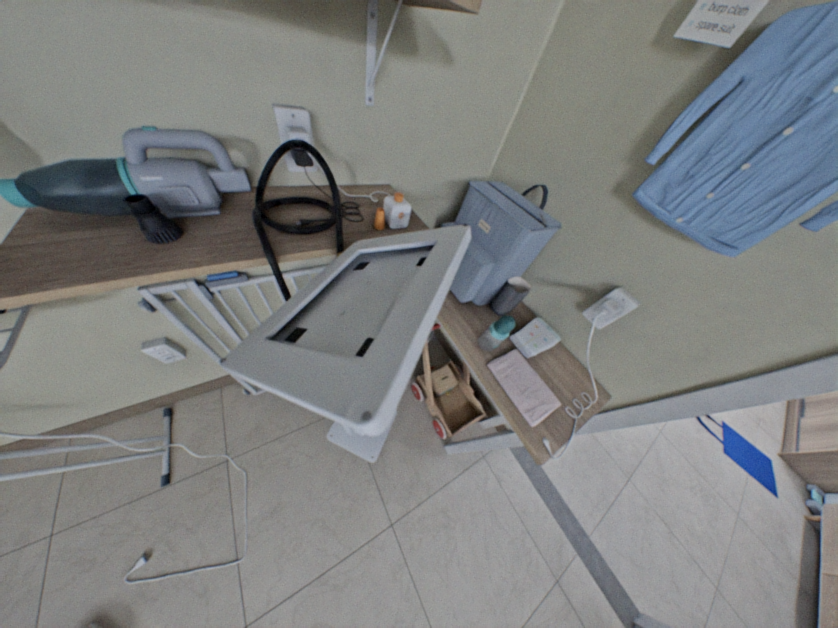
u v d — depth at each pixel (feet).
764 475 4.681
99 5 0.870
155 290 1.872
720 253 1.271
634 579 3.160
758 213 1.116
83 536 2.363
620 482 4.017
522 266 2.196
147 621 2.124
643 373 1.923
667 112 1.374
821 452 4.533
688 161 1.279
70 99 1.016
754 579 3.408
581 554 3.234
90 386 2.408
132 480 2.748
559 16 1.675
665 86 1.345
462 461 3.725
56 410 2.430
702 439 4.976
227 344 2.945
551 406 1.940
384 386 0.455
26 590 2.034
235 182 1.355
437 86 1.732
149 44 1.010
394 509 3.159
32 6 0.797
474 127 2.149
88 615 2.050
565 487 3.787
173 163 1.162
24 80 0.912
